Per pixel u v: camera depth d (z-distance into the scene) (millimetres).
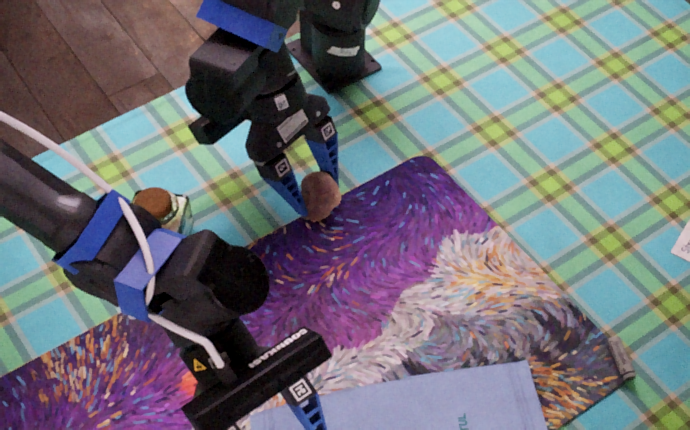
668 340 1045
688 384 1016
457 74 1256
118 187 1145
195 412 779
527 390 1003
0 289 1064
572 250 1108
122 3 2481
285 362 804
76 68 2352
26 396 989
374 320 1049
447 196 1143
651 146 1196
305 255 1093
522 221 1130
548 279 1082
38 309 1051
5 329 1036
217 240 794
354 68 1232
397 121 1210
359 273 1081
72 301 1058
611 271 1094
